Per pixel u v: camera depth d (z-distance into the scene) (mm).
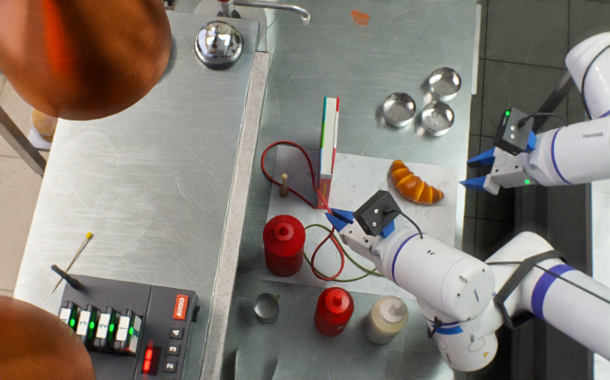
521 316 1294
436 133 1643
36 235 1169
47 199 1188
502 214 2542
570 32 2773
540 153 1279
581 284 1175
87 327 1007
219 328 1125
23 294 1139
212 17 1298
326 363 1499
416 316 1530
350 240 1356
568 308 1164
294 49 1730
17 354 637
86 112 824
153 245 1165
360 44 1735
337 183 1621
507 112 1291
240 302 1538
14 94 2679
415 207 1604
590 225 1750
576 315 1150
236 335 1516
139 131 1227
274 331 1519
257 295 1543
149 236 1170
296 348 1508
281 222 1383
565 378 2123
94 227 1174
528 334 2263
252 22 1295
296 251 1381
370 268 1560
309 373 1492
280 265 1454
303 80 1704
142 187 1196
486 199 2559
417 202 1587
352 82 1703
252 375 1491
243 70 1265
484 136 2635
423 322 1527
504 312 1249
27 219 2528
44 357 662
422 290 1191
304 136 1659
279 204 1605
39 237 1168
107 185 1197
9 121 2171
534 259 1253
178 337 1064
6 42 758
